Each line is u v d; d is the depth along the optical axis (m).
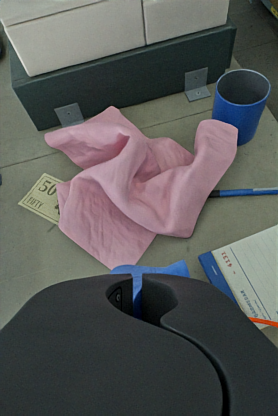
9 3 0.372
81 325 0.070
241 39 1.980
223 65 0.494
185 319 0.073
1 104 0.561
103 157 0.422
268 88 0.394
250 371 0.052
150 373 0.052
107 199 0.399
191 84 0.508
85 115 0.510
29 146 0.503
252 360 0.056
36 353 0.058
